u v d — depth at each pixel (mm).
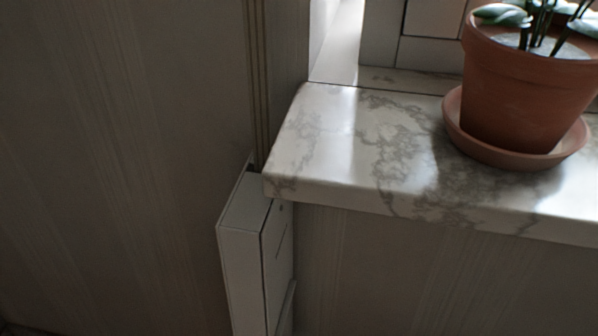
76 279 917
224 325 899
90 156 657
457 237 592
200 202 667
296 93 470
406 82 486
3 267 958
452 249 609
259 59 433
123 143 623
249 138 564
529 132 346
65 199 742
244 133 560
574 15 315
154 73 532
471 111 371
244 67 498
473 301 670
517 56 305
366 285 705
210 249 739
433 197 346
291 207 609
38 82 585
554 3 341
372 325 775
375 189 354
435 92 469
